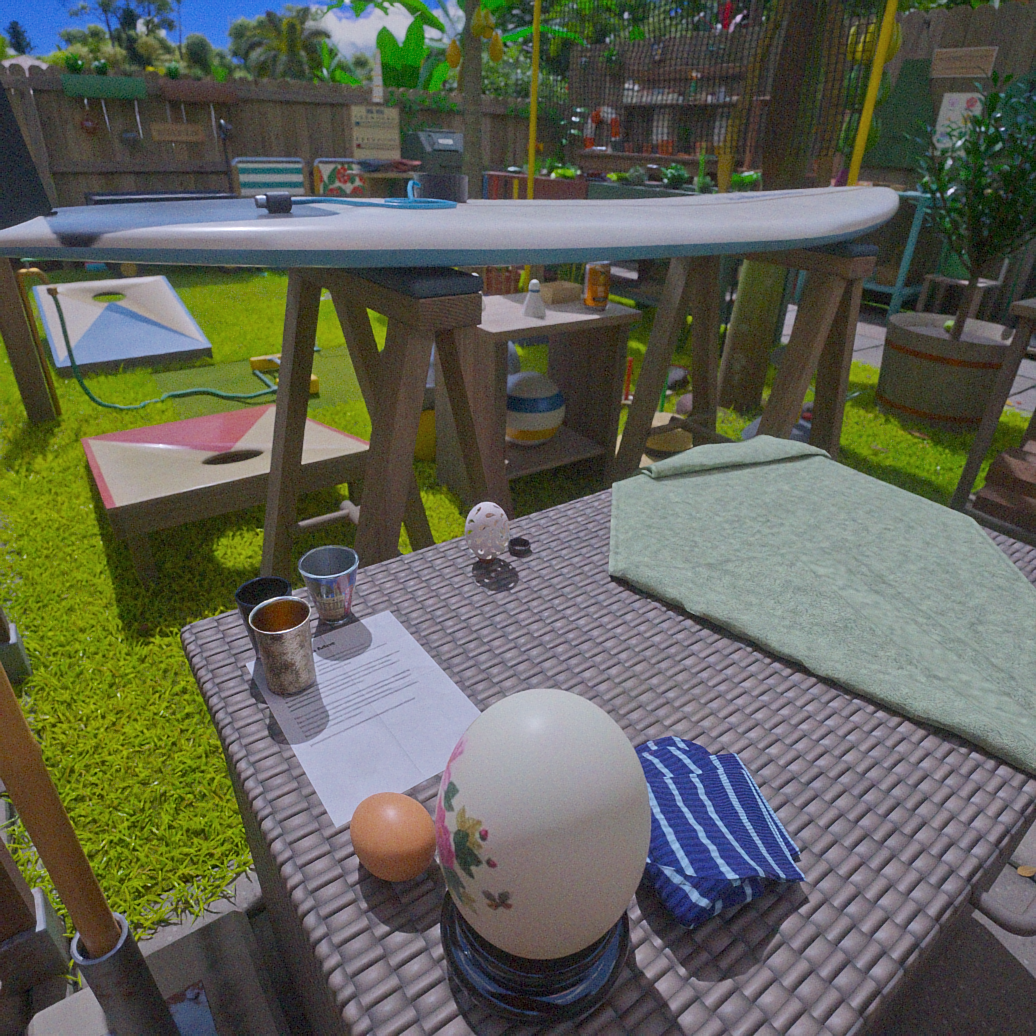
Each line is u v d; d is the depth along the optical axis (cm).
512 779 26.3
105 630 136.3
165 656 130.3
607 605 61.6
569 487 200.4
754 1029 31.8
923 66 409.8
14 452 208.9
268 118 521.4
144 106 471.6
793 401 140.9
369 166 367.1
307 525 126.0
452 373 91.3
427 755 45.8
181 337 297.0
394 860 35.6
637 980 33.6
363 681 51.8
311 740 46.5
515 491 198.1
